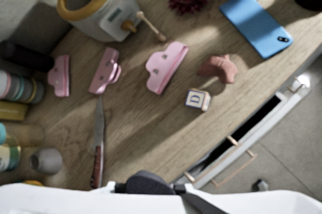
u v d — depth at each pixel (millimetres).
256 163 1134
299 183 1035
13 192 121
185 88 437
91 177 461
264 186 948
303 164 1044
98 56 519
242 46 409
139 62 479
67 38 566
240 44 411
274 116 539
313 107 1064
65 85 532
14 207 103
